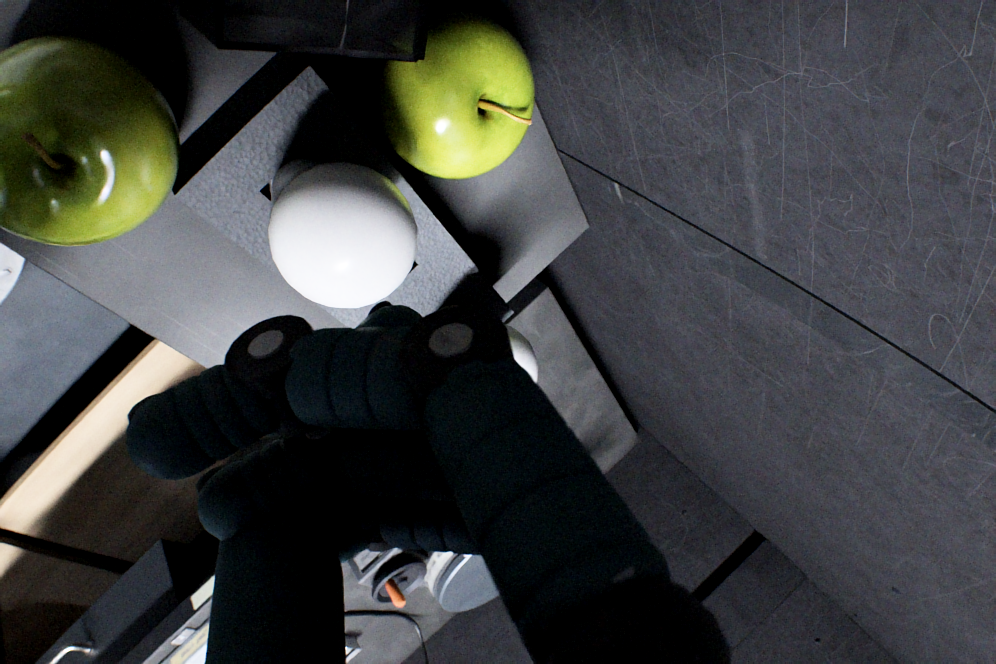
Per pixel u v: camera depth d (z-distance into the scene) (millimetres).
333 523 124
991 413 216
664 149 284
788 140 206
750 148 228
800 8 157
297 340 97
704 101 229
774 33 173
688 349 503
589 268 562
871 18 141
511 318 667
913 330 226
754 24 177
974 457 252
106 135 180
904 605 534
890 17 136
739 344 398
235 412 94
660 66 235
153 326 300
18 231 188
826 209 218
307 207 206
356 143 268
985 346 195
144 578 716
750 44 185
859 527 477
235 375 93
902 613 562
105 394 1031
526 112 280
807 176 213
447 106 251
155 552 731
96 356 1195
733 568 935
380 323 149
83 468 1081
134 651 649
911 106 151
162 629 649
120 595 719
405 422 91
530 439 71
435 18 256
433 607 996
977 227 162
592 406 901
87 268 263
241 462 112
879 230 201
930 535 360
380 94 266
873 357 265
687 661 51
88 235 199
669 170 296
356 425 95
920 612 504
